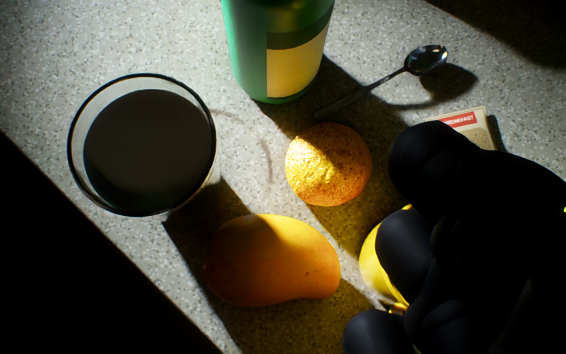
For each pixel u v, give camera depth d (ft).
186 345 4.128
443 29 1.556
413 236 0.313
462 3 1.577
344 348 0.349
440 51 1.517
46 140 1.446
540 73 1.532
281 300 1.236
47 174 1.425
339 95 1.500
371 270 1.207
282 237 1.215
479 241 0.200
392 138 1.475
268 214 1.297
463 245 0.209
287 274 1.203
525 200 0.206
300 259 1.216
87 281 4.218
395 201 1.434
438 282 0.278
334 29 1.546
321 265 1.240
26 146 1.441
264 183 1.436
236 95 1.491
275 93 1.375
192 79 1.499
